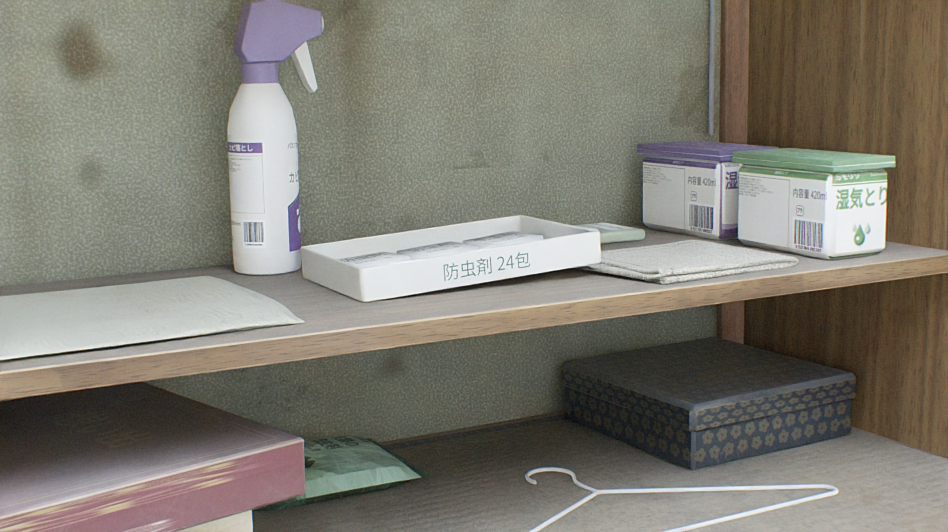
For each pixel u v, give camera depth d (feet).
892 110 4.452
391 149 4.544
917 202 4.392
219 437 3.355
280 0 3.976
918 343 4.446
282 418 4.479
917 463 4.338
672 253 4.134
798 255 4.238
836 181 4.067
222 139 4.240
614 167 5.022
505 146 4.770
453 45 4.608
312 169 4.409
